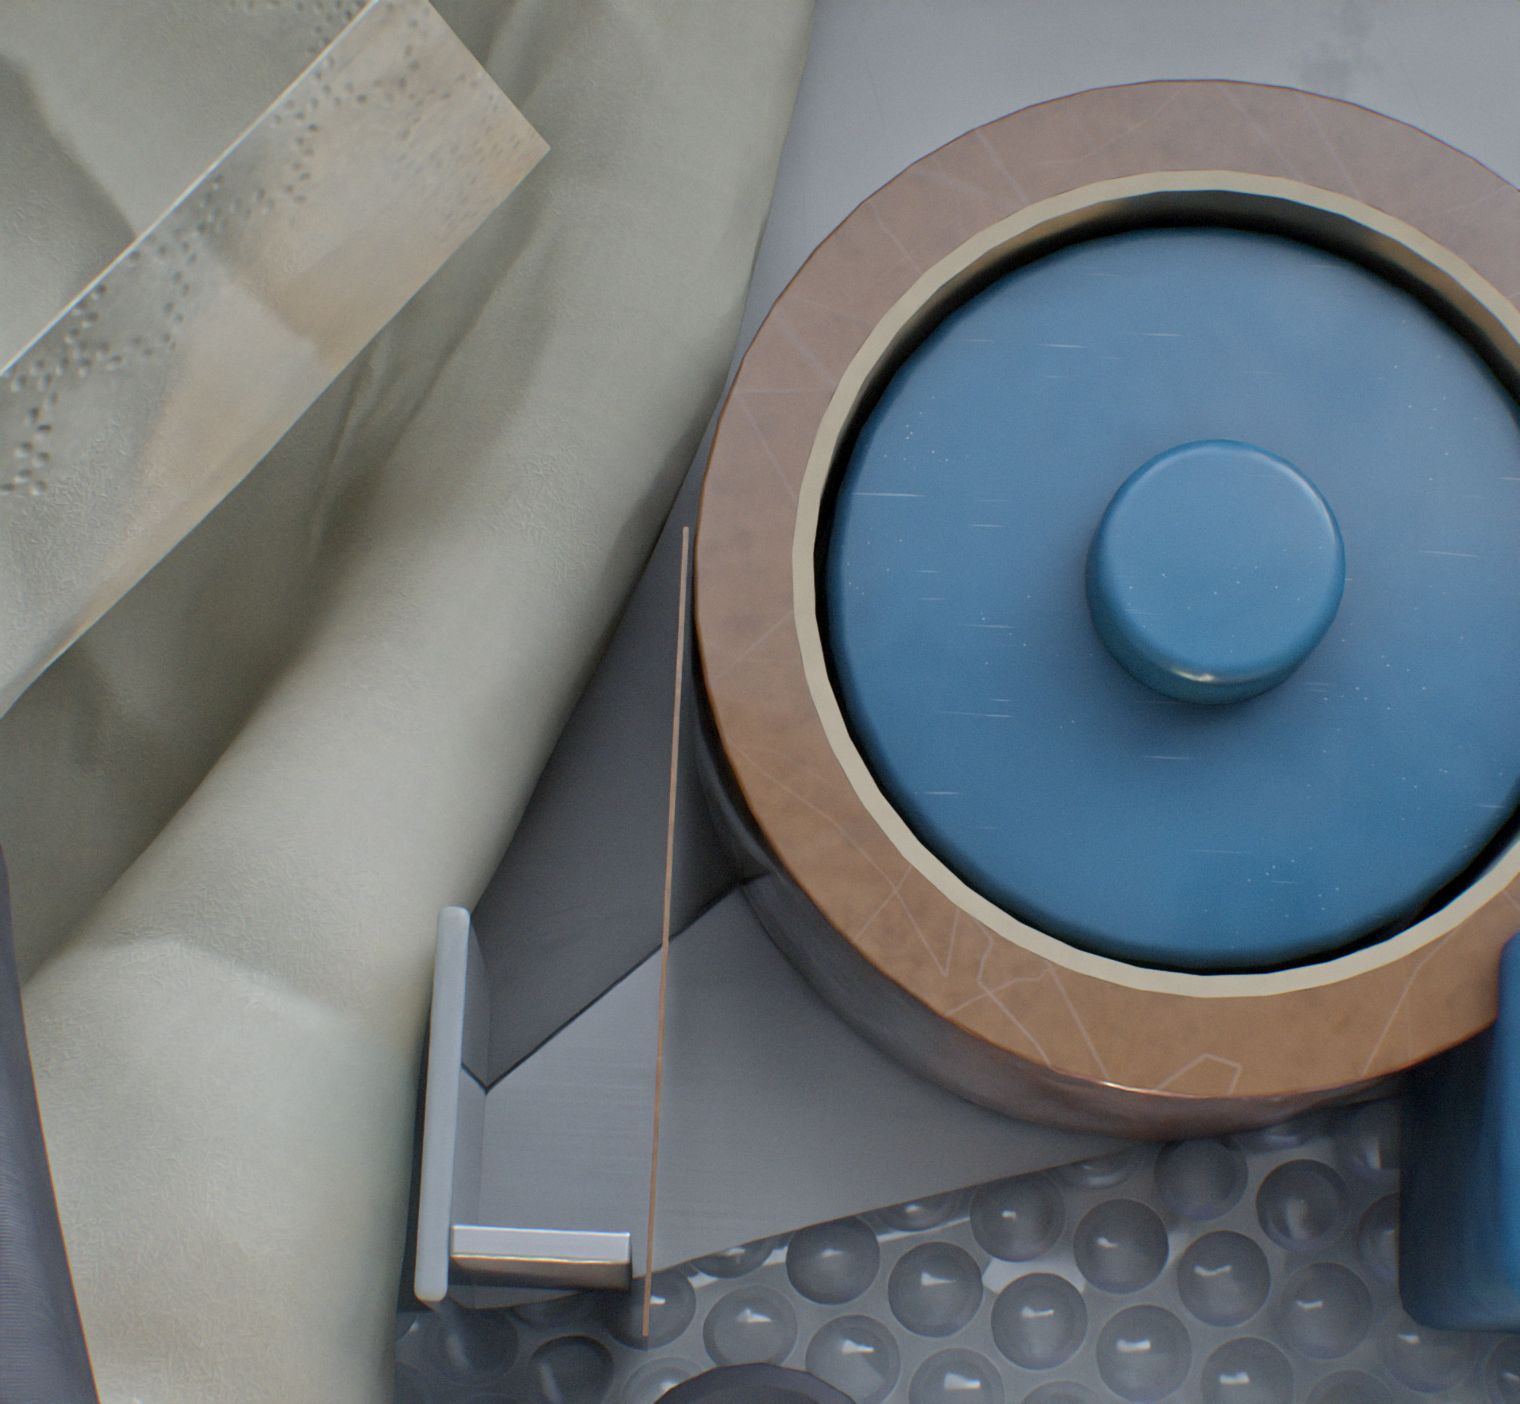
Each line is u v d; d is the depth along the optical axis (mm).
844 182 443
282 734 384
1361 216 386
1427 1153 402
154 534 347
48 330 321
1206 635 370
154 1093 365
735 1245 416
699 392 416
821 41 446
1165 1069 369
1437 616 383
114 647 427
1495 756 381
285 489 427
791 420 380
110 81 406
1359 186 387
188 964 370
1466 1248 380
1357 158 387
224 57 404
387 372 424
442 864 384
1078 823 378
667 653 431
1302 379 387
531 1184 417
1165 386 386
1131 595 371
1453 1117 390
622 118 424
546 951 425
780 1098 419
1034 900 377
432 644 388
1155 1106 380
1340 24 448
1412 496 385
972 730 379
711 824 428
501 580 394
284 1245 366
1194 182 386
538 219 422
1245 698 379
